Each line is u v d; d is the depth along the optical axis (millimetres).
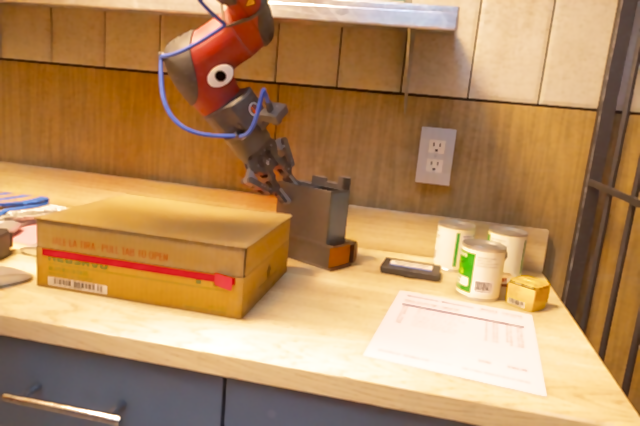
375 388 628
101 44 1290
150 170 1321
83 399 750
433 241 1188
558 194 1143
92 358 735
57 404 711
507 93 1128
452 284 1014
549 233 1160
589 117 1105
